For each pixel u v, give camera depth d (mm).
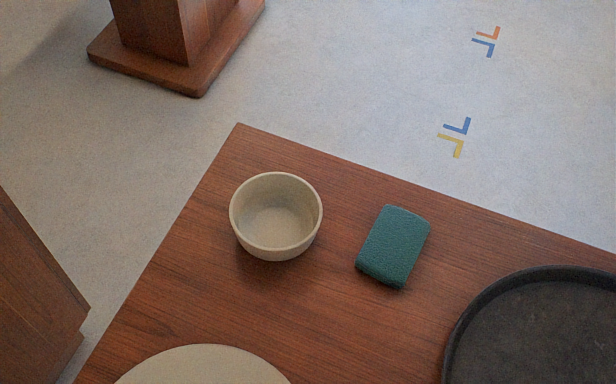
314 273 700
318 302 679
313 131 1939
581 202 1829
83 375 619
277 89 2039
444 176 1860
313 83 2064
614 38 2281
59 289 1283
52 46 2103
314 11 2284
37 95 1968
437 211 759
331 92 2043
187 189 1783
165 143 1880
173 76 1978
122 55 2022
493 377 635
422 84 2087
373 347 652
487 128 1984
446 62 2158
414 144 1929
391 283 691
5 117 1907
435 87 2082
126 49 2040
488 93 2078
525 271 689
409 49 2188
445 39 2229
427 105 2031
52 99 1961
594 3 2399
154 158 1844
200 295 677
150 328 652
